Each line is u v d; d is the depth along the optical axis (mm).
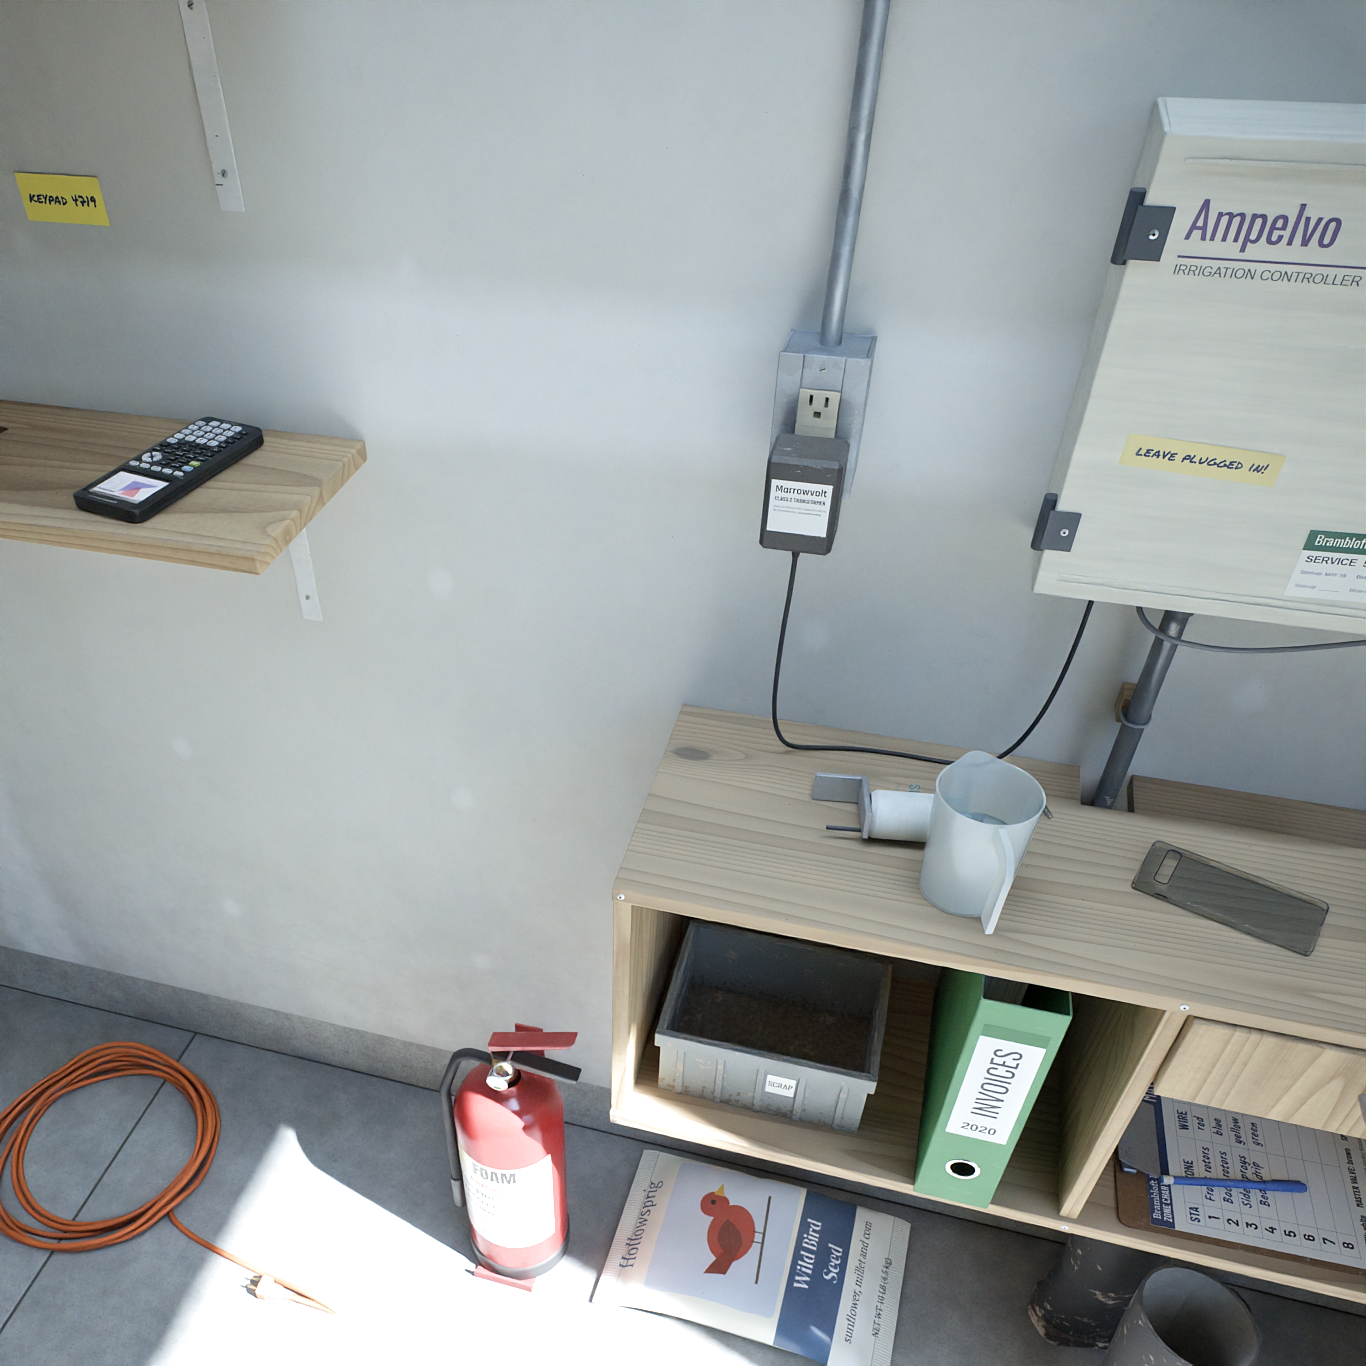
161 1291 1745
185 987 2001
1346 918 1043
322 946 1804
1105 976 1002
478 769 1454
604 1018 1719
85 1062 2014
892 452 1043
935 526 1077
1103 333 858
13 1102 1971
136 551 1064
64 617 1485
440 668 1362
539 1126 1503
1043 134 856
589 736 1366
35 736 1663
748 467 1091
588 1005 1710
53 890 1917
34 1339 1697
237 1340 1688
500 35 914
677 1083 1343
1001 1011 1044
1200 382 843
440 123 969
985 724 1202
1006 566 1083
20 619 1511
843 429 984
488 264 1035
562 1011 1738
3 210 1135
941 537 1082
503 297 1051
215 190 1061
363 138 995
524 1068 1465
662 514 1149
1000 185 885
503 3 899
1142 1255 1434
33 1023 2115
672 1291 1663
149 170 1067
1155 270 805
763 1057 1263
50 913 1967
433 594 1294
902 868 1102
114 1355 1677
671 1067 1331
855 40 851
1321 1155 1281
